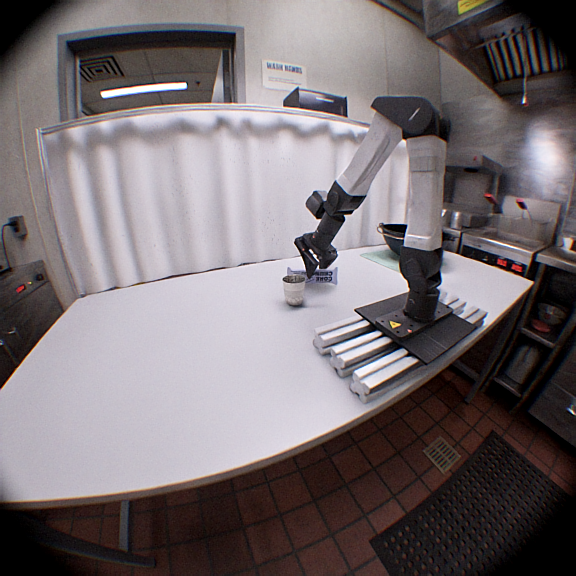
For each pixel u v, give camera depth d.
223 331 0.479
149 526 0.518
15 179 0.678
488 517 0.439
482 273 0.742
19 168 0.670
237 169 0.760
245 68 0.938
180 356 0.399
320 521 0.586
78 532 0.414
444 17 0.529
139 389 0.315
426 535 0.462
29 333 0.703
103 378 0.327
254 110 0.664
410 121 0.274
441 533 0.450
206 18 0.731
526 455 0.595
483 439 0.752
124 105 2.535
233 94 1.048
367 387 0.278
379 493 0.658
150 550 0.438
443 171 0.299
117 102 2.368
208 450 0.232
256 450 0.235
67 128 0.443
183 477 0.195
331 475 0.762
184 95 2.738
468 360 1.084
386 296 0.602
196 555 0.454
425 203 0.321
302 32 0.924
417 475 0.693
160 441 0.235
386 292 0.625
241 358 0.398
